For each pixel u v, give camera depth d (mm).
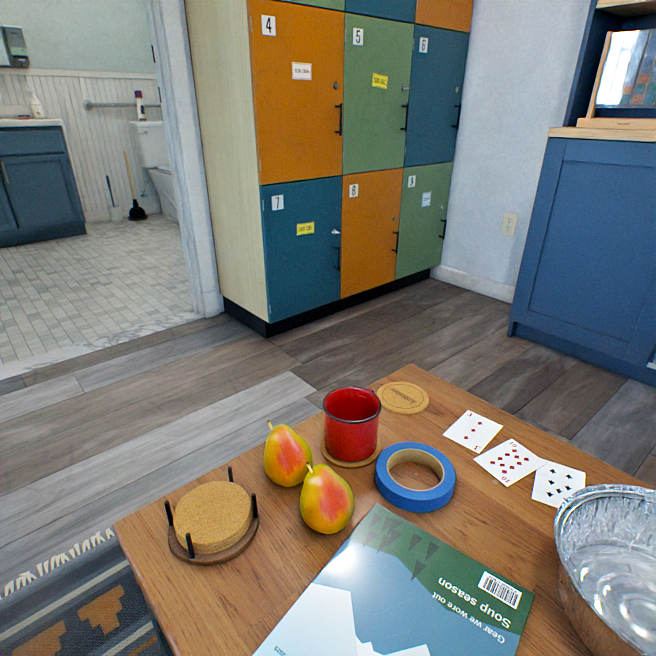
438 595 471
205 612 459
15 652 826
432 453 635
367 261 2116
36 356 1808
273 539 536
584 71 1545
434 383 837
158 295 2387
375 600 466
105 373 1694
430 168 2181
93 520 1095
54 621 876
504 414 753
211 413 1474
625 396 1561
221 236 1952
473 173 2241
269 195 1625
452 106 2126
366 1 1606
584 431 1395
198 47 1628
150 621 876
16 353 1831
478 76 2074
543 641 434
